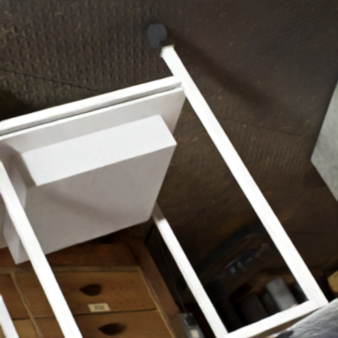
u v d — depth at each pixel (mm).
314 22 2733
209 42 2549
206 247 3917
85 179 2184
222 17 2474
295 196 3907
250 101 2968
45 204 2195
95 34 2268
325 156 3481
